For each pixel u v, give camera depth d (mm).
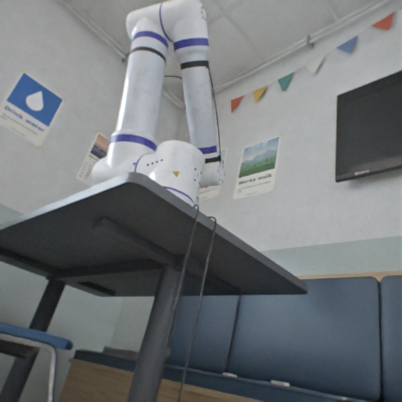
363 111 1693
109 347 1665
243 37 2538
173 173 967
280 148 2085
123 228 851
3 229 1075
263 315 1527
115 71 2726
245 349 1490
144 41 1189
